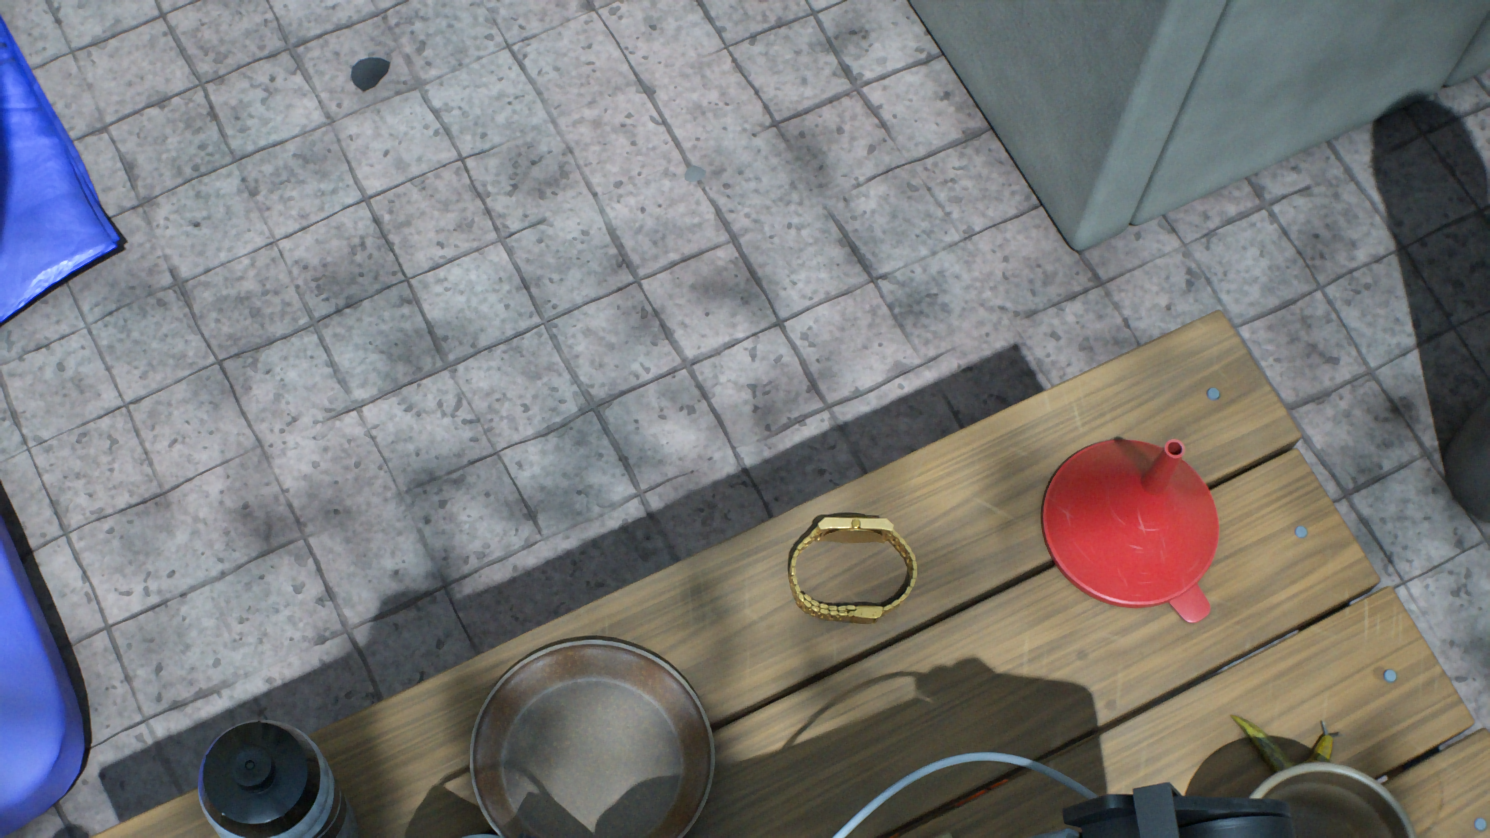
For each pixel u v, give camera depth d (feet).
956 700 4.332
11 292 6.934
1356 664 4.358
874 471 4.497
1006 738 4.306
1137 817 2.850
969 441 4.518
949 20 7.132
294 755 3.749
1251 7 5.907
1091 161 6.612
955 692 4.337
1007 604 4.399
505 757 4.278
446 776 4.281
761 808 4.259
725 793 4.269
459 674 4.350
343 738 4.306
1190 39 5.917
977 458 4.506
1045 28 6.481
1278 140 6.974
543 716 4.306
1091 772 4.284
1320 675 4.350
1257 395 4.555
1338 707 4.328
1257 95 6.528
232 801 3.721
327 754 4.296
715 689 4.341
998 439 4.520
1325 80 6.678
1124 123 6.295
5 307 6.924
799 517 4.462
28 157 7.172
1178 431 4.527
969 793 4.289
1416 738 4.306
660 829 4.218
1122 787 4.274
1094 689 4.339
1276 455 4.567
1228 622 4.386
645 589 4.410
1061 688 4.340
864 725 4.315
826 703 4.330
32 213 7.047
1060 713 4.323
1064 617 4.390
